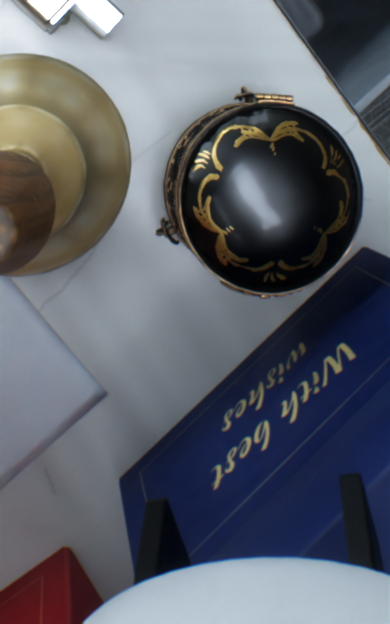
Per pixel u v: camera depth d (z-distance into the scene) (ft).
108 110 0.978
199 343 1.002
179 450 0.924
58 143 0.811
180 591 0.412
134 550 0.812
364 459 0.655
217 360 1.004
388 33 3.212
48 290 0.979
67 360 0.976
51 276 0.981
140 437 0.984
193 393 0.997
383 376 0.758
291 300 1.022
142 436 0.985
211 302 1.007
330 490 0.653
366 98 2.771
